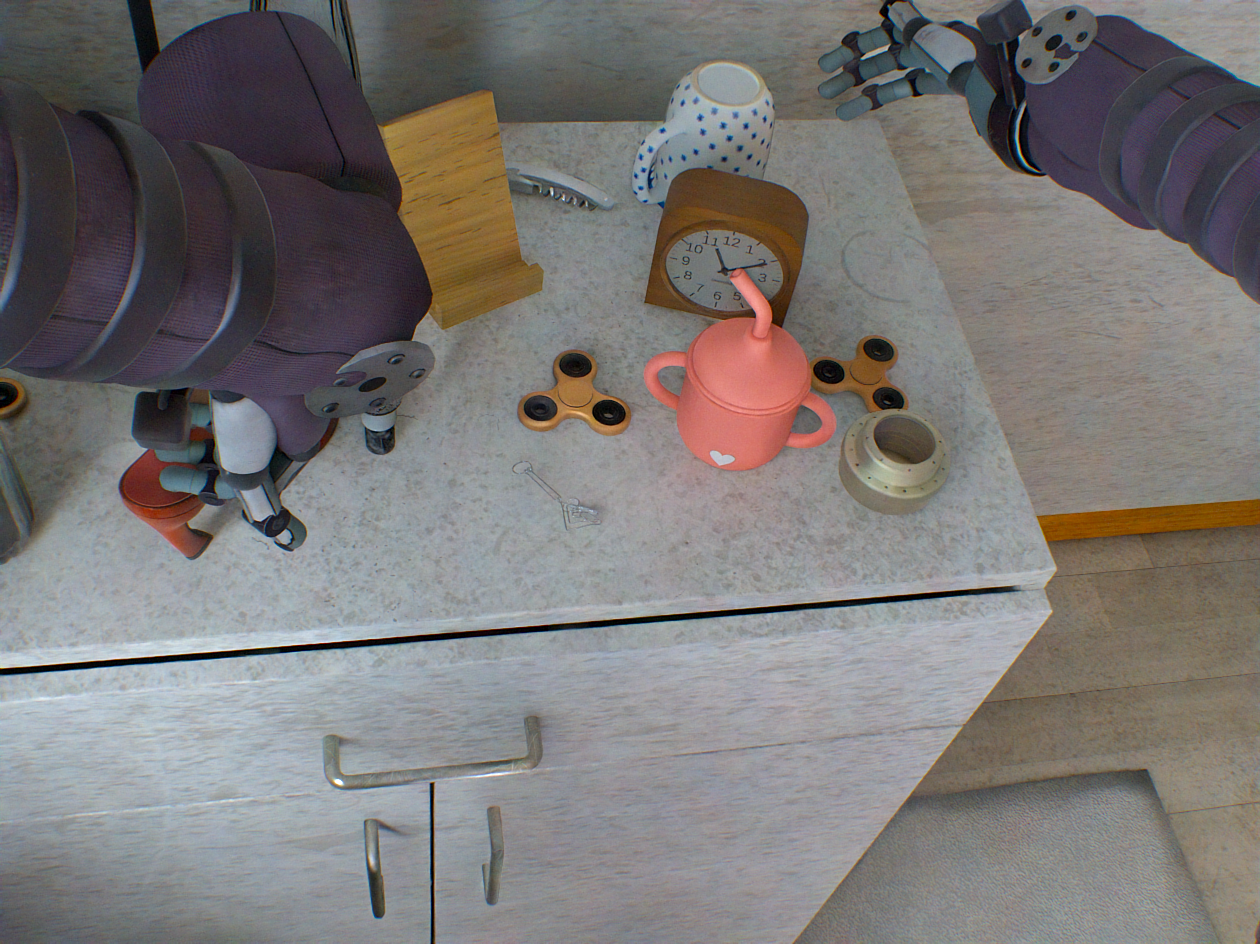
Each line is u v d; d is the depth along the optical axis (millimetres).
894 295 983
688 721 915
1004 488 890
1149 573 2042
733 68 959
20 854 927
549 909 1229
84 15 1059
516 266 943
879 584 834
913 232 1026
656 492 854
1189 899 1735
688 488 858
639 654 817
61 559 774
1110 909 1713
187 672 766
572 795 997
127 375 368
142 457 723
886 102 957
